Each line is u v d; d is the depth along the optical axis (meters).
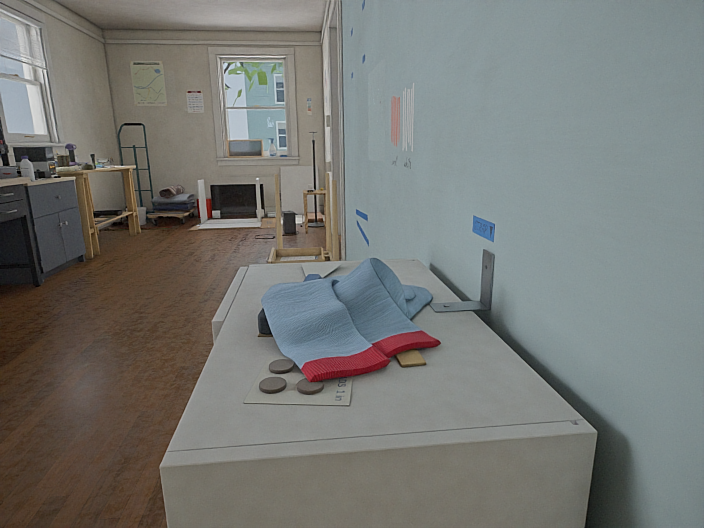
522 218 0.505
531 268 0.489
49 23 4.620
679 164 0.292
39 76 4.529
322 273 0.762
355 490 0.334
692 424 0.289
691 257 0.285
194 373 1.949
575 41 0.396
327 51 5.059
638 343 0.334
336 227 2.894
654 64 0.309
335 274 0.777
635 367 0.338
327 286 0.543
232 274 3.474
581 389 0.407
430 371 0.439
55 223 3.473
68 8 4.993
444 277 0.800
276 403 0.385
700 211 0.278
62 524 1.170
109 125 5.970
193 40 5.982
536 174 0.471
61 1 4.756
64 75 4.876
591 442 0.346
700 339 0.281
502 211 0.555
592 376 0.390
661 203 0.308
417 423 0.357
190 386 1.843
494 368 0.443
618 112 0.346
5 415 1.657
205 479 0.318
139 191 6.112
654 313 0.318
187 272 3.547
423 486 0.339
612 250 0.359
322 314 0.490
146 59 5.994
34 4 4.334
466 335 0.521
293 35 6.111
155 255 4.130
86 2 4.798
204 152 6.354
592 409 0.392
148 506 1.226
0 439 1.519
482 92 0.602
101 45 5.821
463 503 0.347
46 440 1.511
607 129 0.359
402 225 1.129
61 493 1.276
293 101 6.298
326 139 5.962
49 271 3.481
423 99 0.892
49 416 1.647
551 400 0.386
